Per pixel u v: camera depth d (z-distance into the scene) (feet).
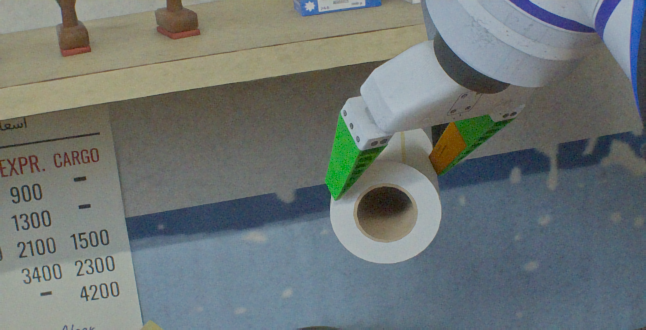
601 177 3.217
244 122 2.907
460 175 3.105
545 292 3.301
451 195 3.118
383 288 3.164
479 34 1.607
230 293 3.056
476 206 3.149
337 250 3.090
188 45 2.199
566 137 3.147
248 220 2.998
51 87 2.032
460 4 1.608
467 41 1.631
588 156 3.183
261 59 2.111
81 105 2.057
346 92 2.947
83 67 2.100
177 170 2.906
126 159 2.864
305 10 2.381
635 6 1.254
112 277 2.954
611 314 3.388
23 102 2.029
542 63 1.620
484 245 3.197
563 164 3.172
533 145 3.130
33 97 2.030
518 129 3.102
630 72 1.292
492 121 2.042
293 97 2.916
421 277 3.182
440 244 3.161
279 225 3.024
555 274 3.288
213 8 2.647
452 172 3.096
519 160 3.134
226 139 2.911
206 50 2.124
